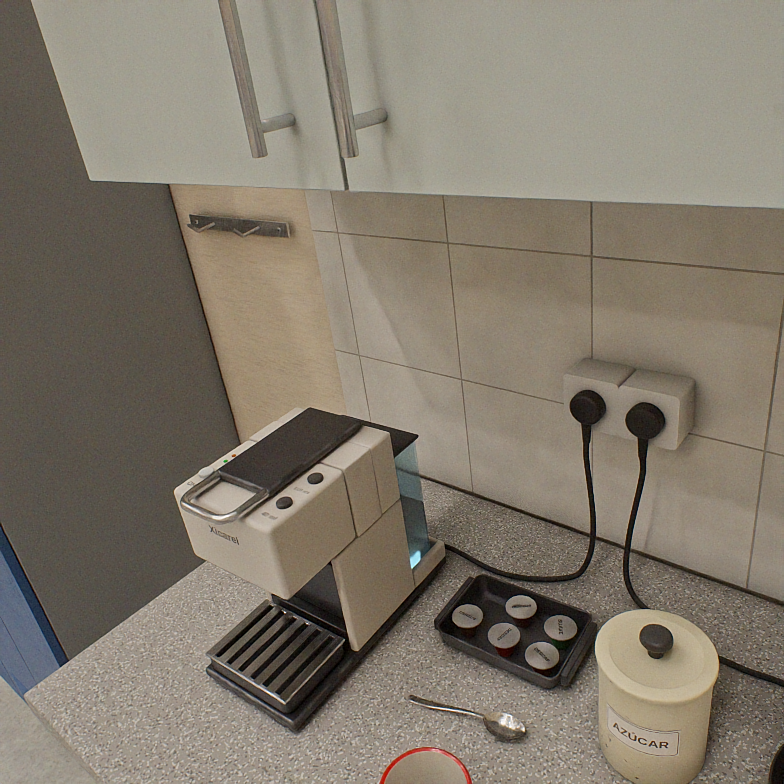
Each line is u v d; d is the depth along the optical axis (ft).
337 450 2.531
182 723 2.601
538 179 1.420
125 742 2.561
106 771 2.466
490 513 3.444
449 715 2.480
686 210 2.299
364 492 2.537
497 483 3.450
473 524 3.387
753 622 2.658
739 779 2.149
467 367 3.236
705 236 2.297
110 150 2.391
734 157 1.173
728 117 1.153
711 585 2.848
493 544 3.241
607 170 1.321
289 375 4.252
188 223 3.851
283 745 2.463
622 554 3.072
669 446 2.550
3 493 3.808
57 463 4.006
